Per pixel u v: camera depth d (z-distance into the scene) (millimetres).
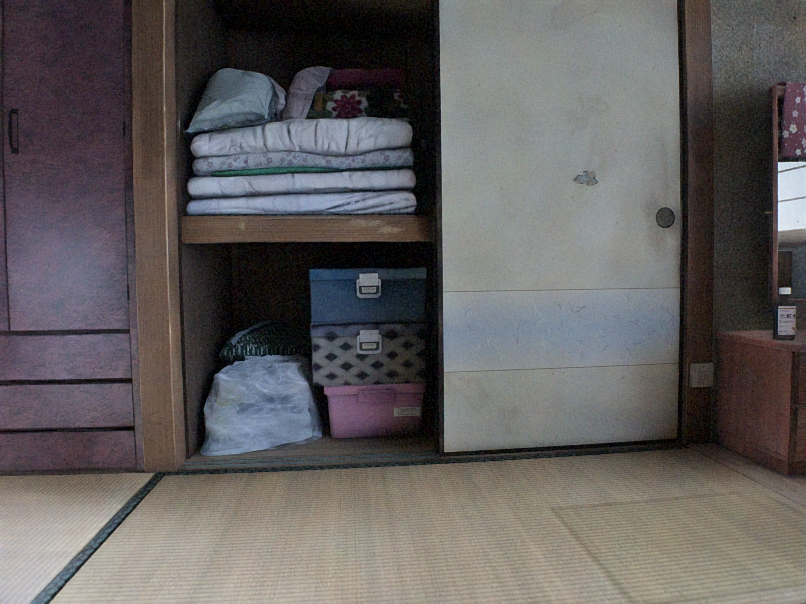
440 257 1674
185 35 1710
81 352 1571
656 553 1086
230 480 1528
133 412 1596
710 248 1747
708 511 1269
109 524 1244
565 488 1440
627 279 1743
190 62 1769
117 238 1568
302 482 1512
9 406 1555
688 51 1710
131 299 1580
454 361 1695
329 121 1739
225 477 1551
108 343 1578
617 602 926
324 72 1931
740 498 1334
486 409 1712
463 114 1664
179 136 1653
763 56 1753
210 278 2013
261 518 1285
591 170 1714
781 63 1761
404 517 1286
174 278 1627
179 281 1671
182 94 1683
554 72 1688
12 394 1555
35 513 1295
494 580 1009
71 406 1575
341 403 1890
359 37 2399
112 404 1587
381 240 1734
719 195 1756
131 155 1562
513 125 1682
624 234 1735
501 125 1678
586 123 1706
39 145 1533
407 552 1120
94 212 1558
